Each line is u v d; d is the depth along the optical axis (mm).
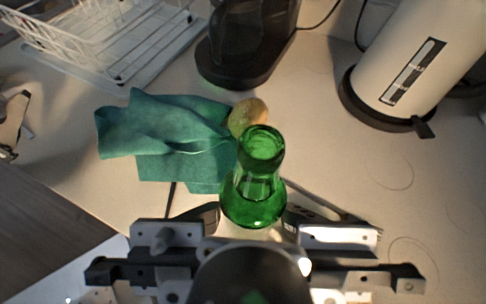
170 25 549
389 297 275
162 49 465
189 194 335
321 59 504
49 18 553
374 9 463
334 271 114
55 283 631
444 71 305
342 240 122
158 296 101
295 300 72
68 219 1176
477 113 433
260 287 72
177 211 322
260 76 423
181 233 125
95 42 335
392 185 351
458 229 319
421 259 298
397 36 315
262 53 449
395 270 114
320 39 542
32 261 1073
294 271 89
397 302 272
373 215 326
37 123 394
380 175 360
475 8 247
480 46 278
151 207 324
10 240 1117
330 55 512
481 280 287
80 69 461
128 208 322
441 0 261
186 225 124
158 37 523
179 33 493
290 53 512
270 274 79
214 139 368
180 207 325
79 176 345
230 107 400
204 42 466
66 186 336
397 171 364
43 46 484
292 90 452
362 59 392
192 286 90
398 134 402
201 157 358
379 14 465
